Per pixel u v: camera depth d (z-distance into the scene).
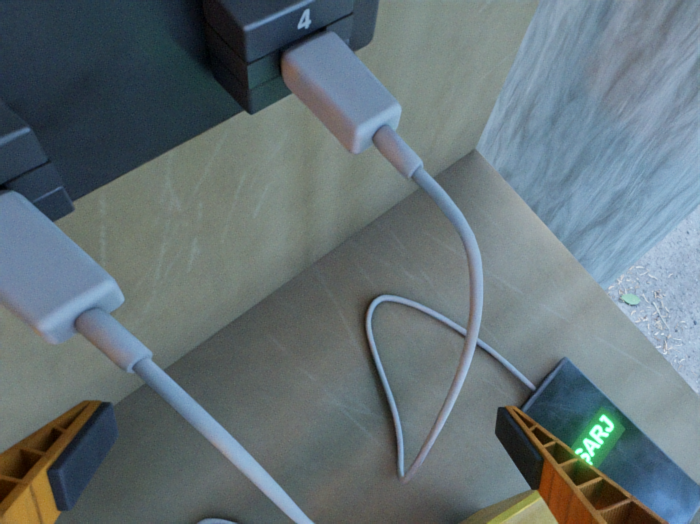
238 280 0.283
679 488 0.410
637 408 0.420
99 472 0.278
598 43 0.540
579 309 0.415
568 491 0.117
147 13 0.110
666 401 0.432
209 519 0.290
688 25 0.483
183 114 0.136
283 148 0.228
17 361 0.203
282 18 0.119
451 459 0.353
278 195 0.251
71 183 0.126
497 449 0.367
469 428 0.362
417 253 0.370
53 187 0.108
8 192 0.099
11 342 0.193
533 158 0.681
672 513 0.403
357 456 0.330
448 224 0.383
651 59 0.521
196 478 0.295
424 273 0.369
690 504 0.411
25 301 0.097
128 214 0.189
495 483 0.362
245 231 0.253
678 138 0.589
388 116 0.133
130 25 0.109
